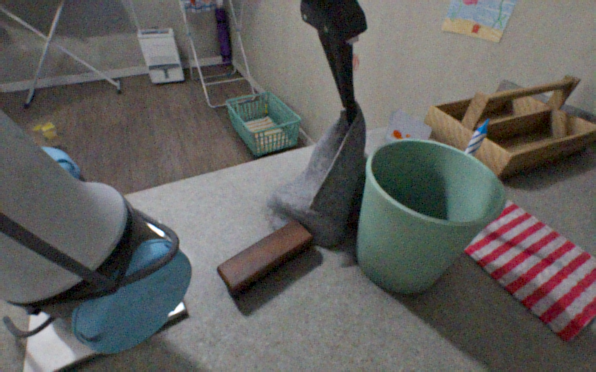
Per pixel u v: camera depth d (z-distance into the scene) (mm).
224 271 385
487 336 366
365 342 357
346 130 398
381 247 359
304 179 502
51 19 2702
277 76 2463
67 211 167
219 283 411
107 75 3169
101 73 2872
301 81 2086
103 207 191
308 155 652
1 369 325
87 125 2434
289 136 2140
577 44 705
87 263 175
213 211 515
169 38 2837
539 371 337
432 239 305
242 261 397
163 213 509
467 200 380
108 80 2932
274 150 2164
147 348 345
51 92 2892
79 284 176
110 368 329
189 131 2404
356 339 359
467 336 365
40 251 133
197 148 2222
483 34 889
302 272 428
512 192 574
